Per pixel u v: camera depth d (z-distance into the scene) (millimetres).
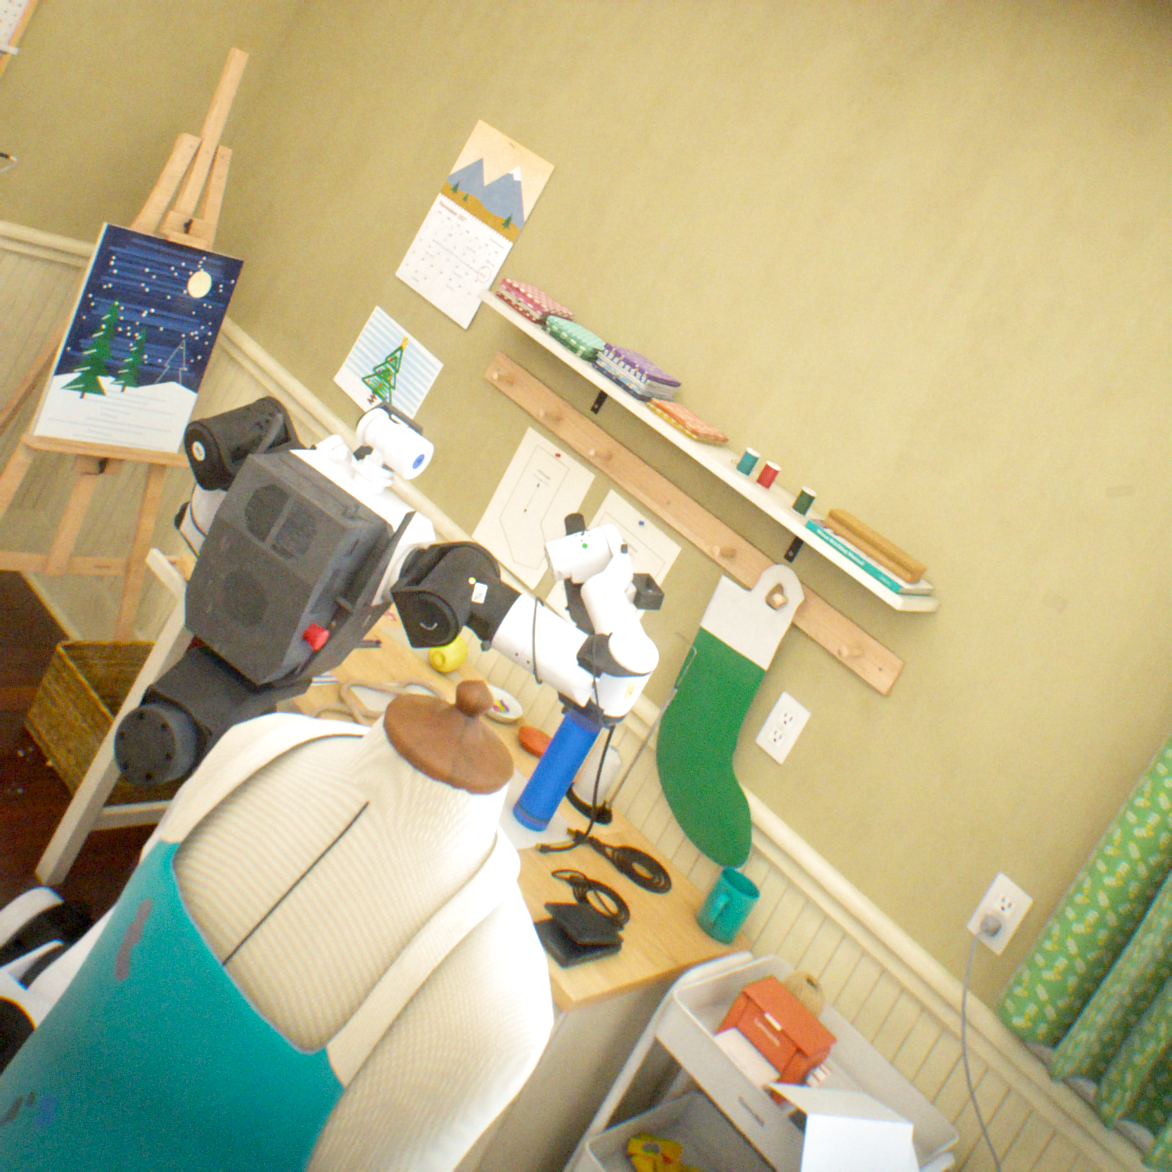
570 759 2629
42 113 3616
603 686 2178
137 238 3418
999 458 2636
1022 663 2532
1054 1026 2298
